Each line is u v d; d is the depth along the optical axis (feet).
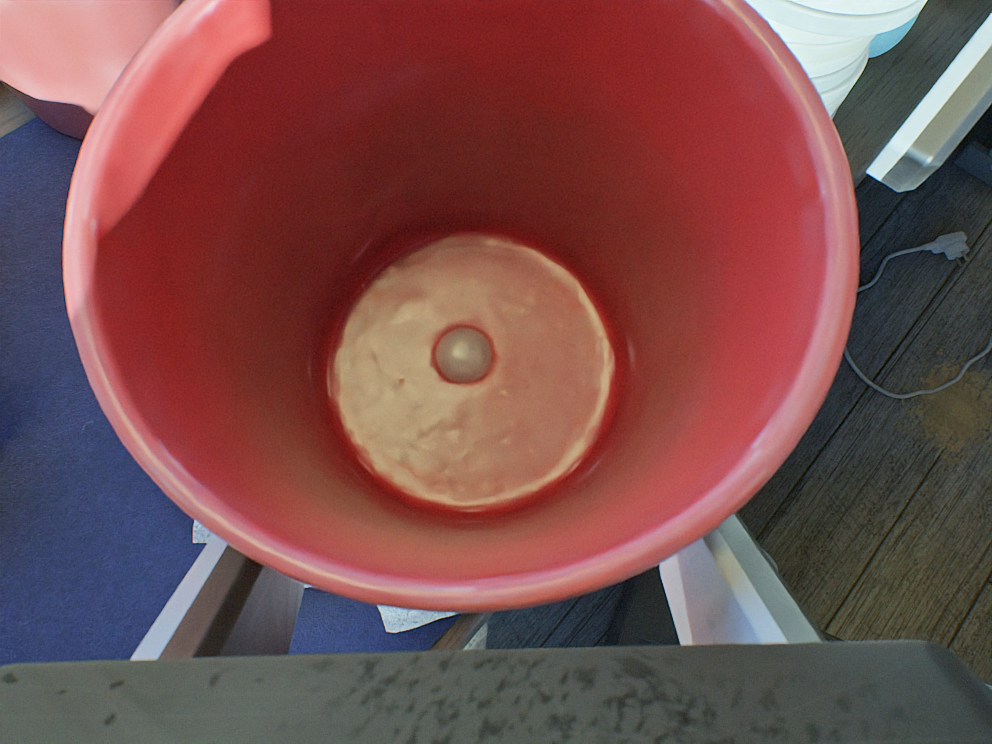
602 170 0.554
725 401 0.414
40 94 1.132
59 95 1.130
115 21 1.046
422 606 0.324
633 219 0.562
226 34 0.413
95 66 1.090
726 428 0.385
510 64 0.500
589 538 0.363
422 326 0.654
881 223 4.915
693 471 0.374
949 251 4.762
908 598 3.952
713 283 0.483
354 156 0.549
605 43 0.461
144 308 0.394
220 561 0.381
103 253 0.372
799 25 1.087
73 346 1.112
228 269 0.488
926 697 0.237
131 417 0.343
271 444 0.470
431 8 0.462
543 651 0.256
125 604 0.973
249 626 0.364
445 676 0.247
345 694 0.241
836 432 4.305
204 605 0.345
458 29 0.477
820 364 0.350
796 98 0.386
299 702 0.239
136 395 0.353
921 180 0.490
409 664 0.252
